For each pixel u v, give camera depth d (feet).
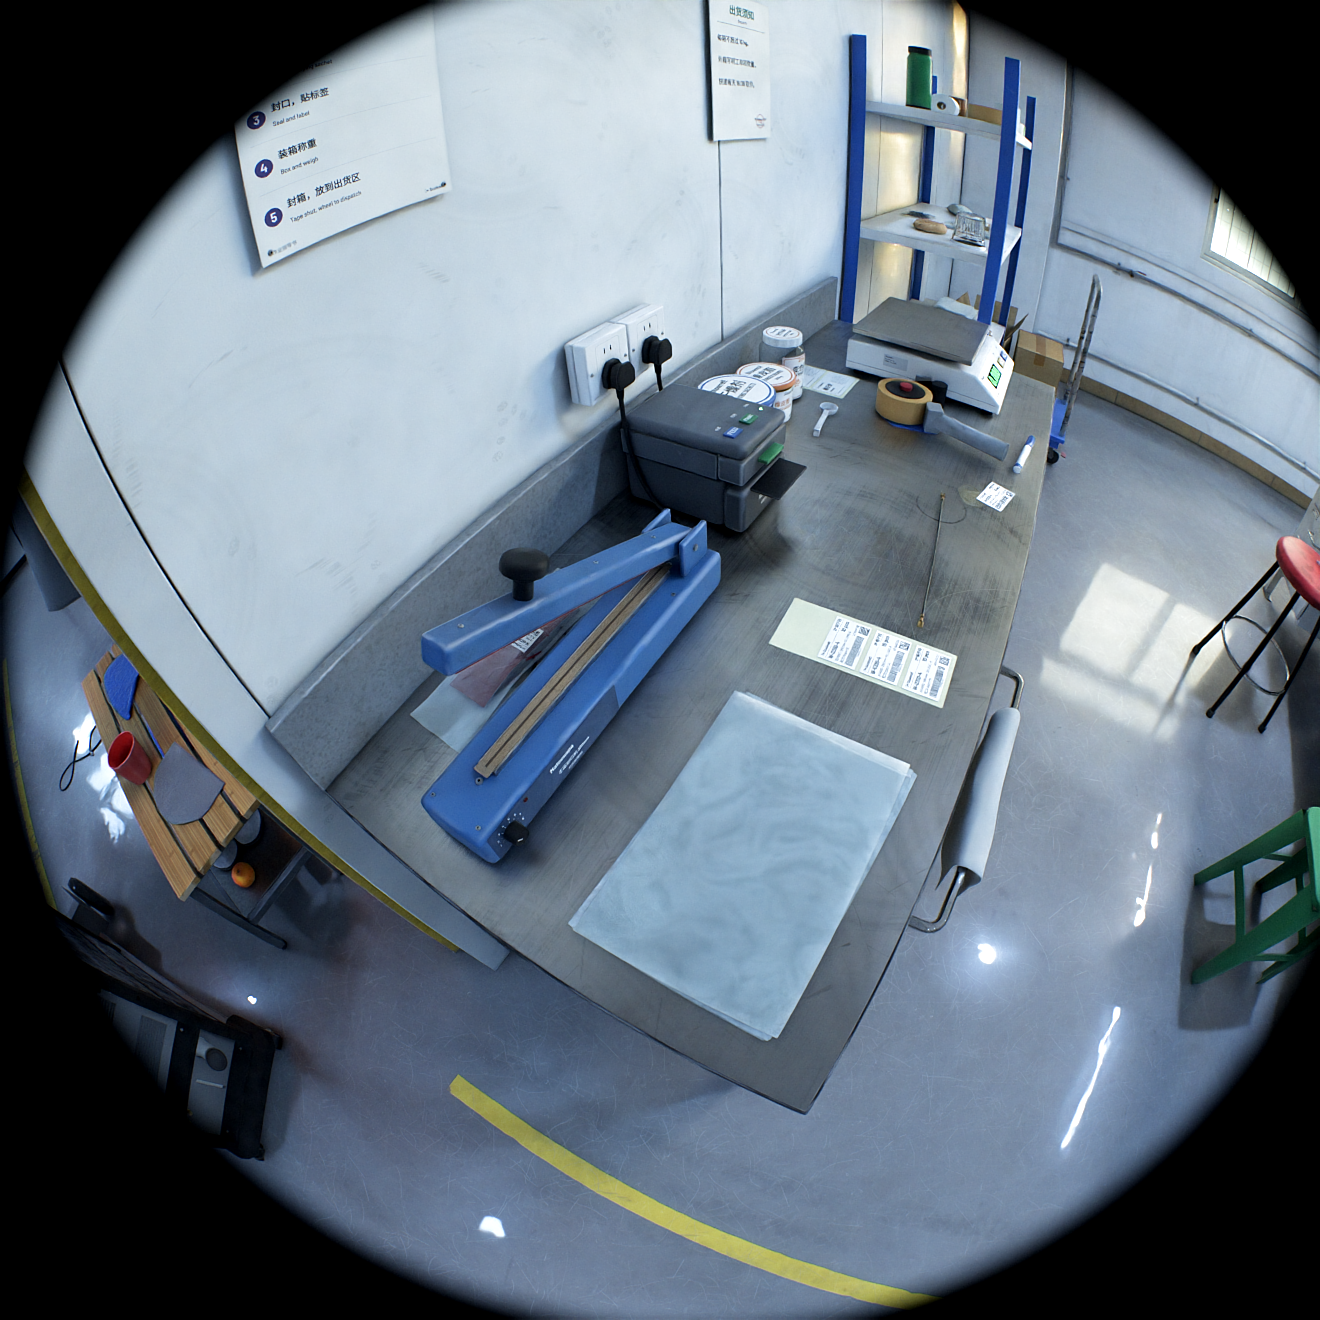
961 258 3.940
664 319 2.831
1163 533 6.936
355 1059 3.313
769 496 2.589
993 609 2.447
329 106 0.919
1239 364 7.193
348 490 1.727
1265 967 3.125
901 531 2.777
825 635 2.374
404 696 2.204
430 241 1.531
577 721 1.933
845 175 3.859
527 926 1.677
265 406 1.326
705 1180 2.888
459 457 2.108
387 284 1.488
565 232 2.000
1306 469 7.220
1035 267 8.020
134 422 0.966
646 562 2.090
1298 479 7.559
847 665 2.273
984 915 4.020
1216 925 3.549
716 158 2.506
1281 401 6.944
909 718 2.118
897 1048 3.439
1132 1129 2.596
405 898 2.708
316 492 1.617
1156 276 7.269
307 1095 3.032
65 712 5.336
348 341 1.475
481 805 1.737
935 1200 2.608
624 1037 3.598
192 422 1.133
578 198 1.952
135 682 3.857
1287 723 4.763
